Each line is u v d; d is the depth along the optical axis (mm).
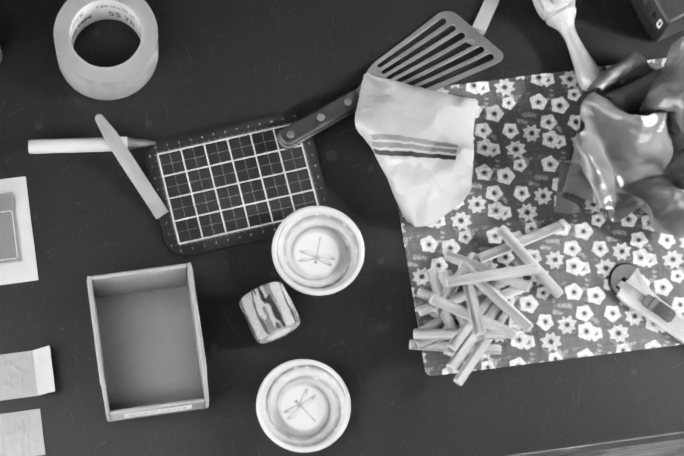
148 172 1689
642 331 1651
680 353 1648
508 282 1603
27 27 1727
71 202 1684
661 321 1648
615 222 1677
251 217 1677
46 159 1695
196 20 1729
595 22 1728
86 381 1642
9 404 1637
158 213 1677
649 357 1647
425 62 1715
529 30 1726
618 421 1633
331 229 1667
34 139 1700
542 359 1645
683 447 2377
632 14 1729
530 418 1634
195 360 1643
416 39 1724
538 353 1647
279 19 1729
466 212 1680
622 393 1639
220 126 1699
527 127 1700
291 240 1665
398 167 1651
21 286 1664
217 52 1721
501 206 1681
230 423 1633
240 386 1641
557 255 1669
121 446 1628
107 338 1648
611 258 1668
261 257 1671
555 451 1632
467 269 1604
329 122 1684
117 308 1655
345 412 1613
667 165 1683
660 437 1638
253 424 1633
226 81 1714
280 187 1685
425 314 1621
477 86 1710
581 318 1655
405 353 1649
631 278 1658
